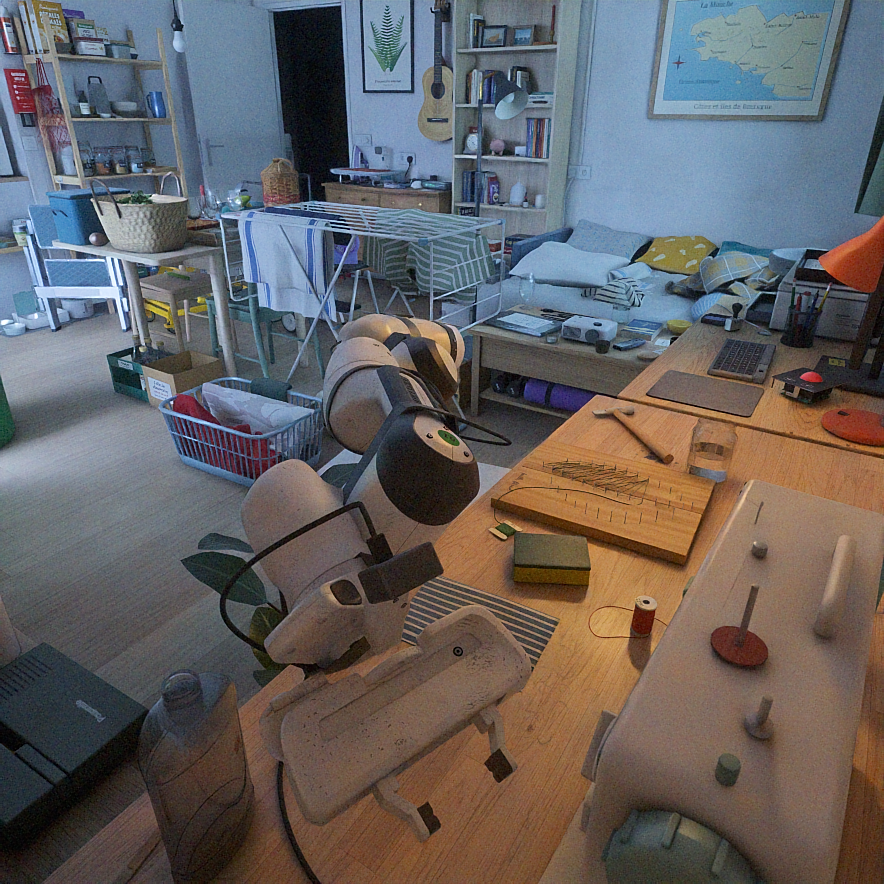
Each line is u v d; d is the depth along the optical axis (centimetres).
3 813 78.4
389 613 46.5
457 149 458.4
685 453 120.3
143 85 476.8
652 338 280.5
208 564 95.6
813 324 175.1
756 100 373.5
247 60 523.7
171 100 460.3
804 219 383.3
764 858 29.1
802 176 375.9
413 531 58.1
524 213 472.7
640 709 35.0
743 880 28.3
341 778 43.7
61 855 79.7
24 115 417.6
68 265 408.2
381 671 48.3
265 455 252.7
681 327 282.6
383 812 58.0
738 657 37.7
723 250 394.2
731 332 188.1
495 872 53.5
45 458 270.1
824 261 122.2
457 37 426.5
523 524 98.9
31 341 406.0
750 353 166.8
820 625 39.5
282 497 55.4
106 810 84.9
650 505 100.7
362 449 80.6
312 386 344.0
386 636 48.2
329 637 49.1
